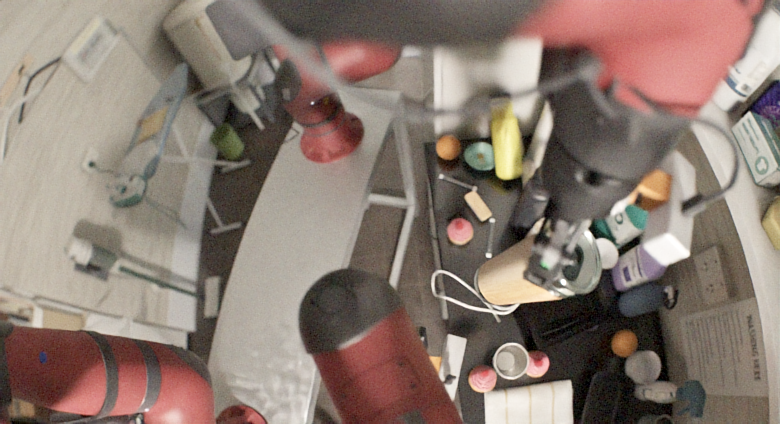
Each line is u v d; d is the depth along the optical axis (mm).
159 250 1384
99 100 752
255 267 781
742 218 283
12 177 330
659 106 100
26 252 467
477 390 698
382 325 222
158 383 303
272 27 54
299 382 714
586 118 137
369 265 1748
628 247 822
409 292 1713
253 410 686
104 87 756
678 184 176
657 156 138
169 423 335
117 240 1045
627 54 90
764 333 262
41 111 395
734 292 487
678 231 165
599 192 179
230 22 380
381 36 50
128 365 250
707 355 582
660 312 771
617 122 125
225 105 2014
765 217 269
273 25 54
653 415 713
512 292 379
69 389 151
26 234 461
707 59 72
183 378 361
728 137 92
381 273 1737
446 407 209
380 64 558
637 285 711
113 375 218
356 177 840
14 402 1200
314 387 733
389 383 200
